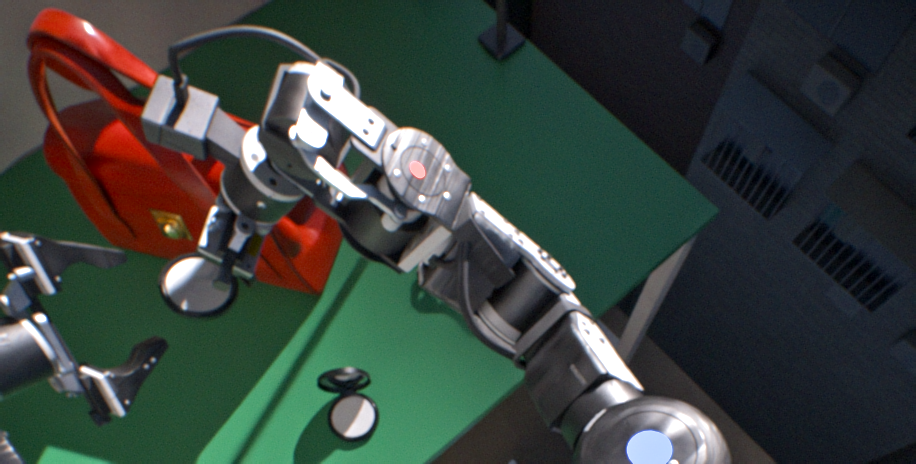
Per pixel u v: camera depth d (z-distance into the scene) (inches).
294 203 19.04
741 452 64.96
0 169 36.94
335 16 40.49
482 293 19.88
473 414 33.69
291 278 33.09
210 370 34.10
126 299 35.11
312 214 33.76
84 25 22.01
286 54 39.64
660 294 45.75
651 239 36.62
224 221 19.80
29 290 18.53
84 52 22.06
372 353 34.50
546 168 37.76
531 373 18.69
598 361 17.06
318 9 40.61
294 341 34.61
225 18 39.75
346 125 15.79
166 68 42.88
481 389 34.06
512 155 37.96
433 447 33.18
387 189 17.37
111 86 22.96
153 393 33.71
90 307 34.95
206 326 34.76
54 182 36.98
